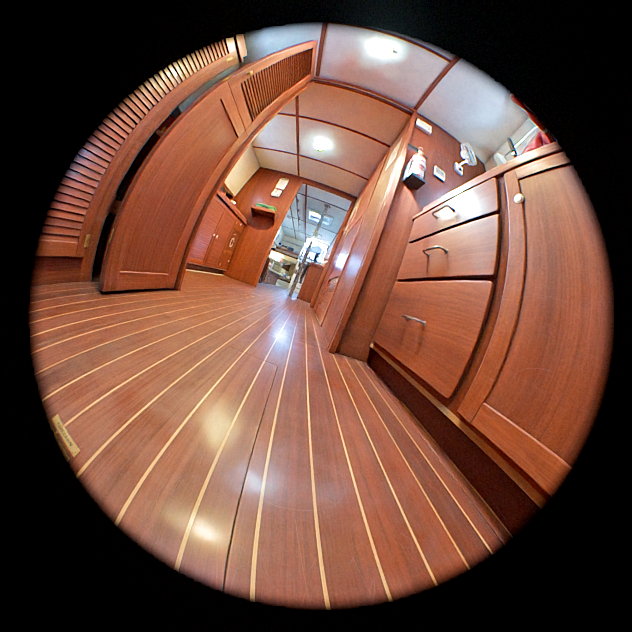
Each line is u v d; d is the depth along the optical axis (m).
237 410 0.257
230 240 2.230
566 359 0.076
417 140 0.703
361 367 0.768
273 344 0.641
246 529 0.075
